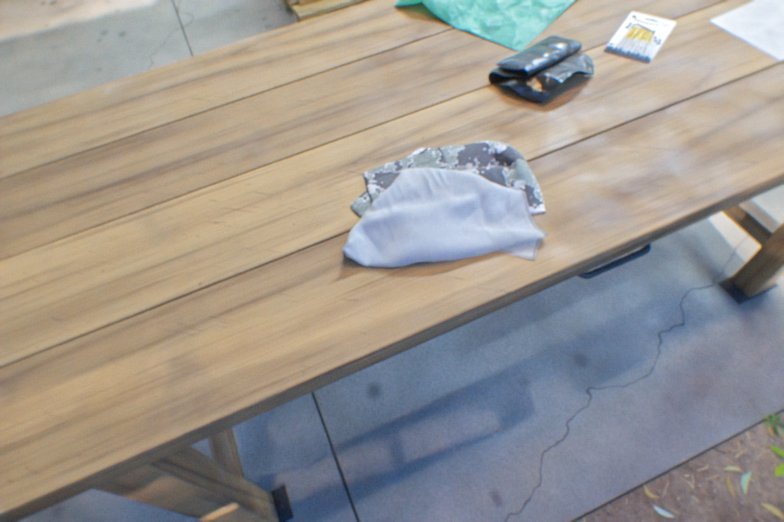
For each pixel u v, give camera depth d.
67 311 0.652
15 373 0.607
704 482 1.188
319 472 1.275
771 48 0.826
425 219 0.649
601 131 0.754
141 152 0.819
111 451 0.542
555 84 0.779
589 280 1.522
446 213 0.654
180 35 2.528
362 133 0.797
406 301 0.616
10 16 2.801
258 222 0.710
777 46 0.828
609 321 1.441
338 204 0.716
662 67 0.824
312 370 0.575
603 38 0.883
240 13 2.598
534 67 0.785
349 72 0.893
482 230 0.652
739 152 0.706
